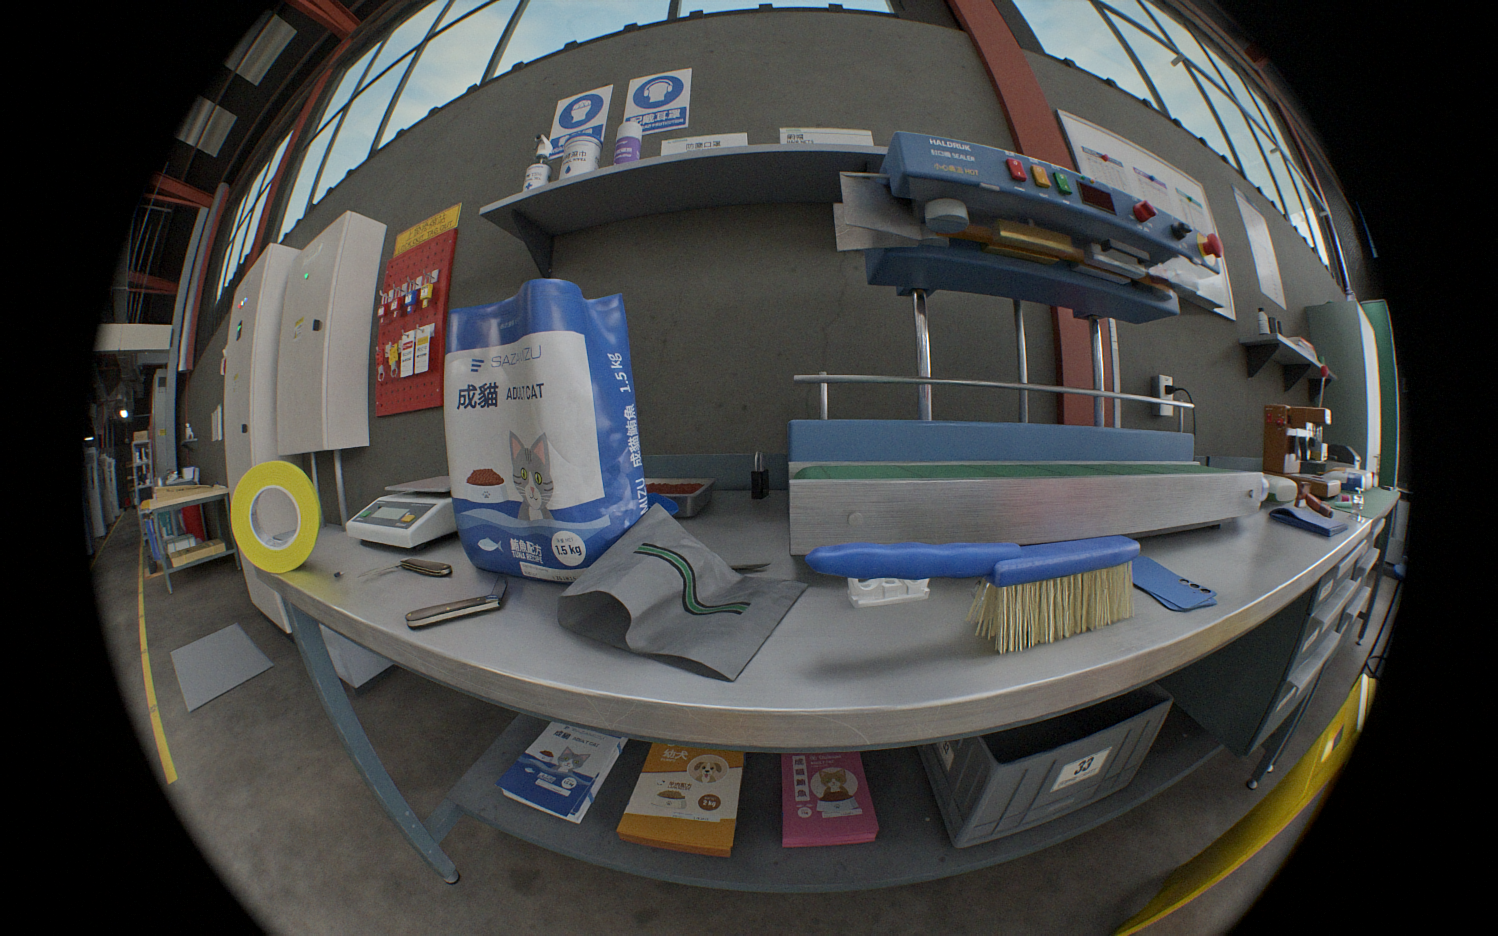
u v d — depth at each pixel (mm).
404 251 956
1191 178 586
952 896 437
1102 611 209
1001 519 343
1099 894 267
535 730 828
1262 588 150
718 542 501
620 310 366
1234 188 523
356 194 955
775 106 803
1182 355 746
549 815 564
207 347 1378
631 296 911
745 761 782
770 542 496
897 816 579
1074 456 496
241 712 433
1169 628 172
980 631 243
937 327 850
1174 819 316
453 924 283
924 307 585
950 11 676
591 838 528
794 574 386
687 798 636
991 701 175
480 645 228
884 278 523
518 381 311
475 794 560
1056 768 424
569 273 917
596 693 197
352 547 394
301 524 289
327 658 341
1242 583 176
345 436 943
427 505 456
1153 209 249
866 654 236
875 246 429
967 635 241
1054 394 833
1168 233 271
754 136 824
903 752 768
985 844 447
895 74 745
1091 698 168
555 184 672
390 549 408
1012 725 211
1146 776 411
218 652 579
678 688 207
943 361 859
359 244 847
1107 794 420
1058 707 171
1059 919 264
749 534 535
